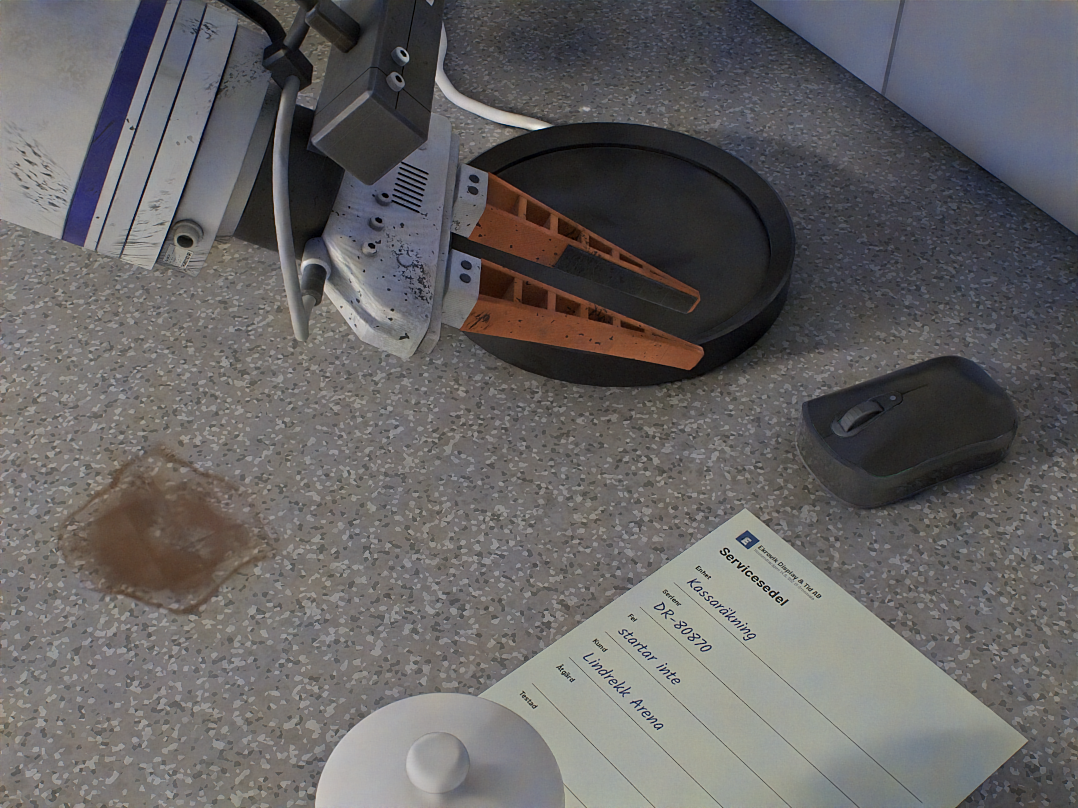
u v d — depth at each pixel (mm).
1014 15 745
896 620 597
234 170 516
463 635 590
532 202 612
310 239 547
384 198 562
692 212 753
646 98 851
